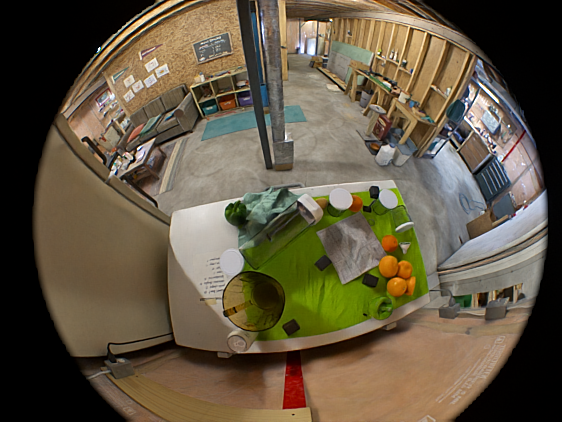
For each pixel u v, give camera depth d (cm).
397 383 18.3
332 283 51.2
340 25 181.0
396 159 171.4
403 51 98.2
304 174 173.9
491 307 13.5
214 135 209.9
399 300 46.9
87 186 20.3
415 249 54.2
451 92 72.9
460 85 53.5
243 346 30.7
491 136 100.5
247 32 43.0
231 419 12.5
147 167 152.8
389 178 172.5
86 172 18.7
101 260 25.8
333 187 65.7
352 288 50.2
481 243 83.2
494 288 40.9
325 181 170.0
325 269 53.2
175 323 44.4
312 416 15.9
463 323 24.3
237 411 16.0
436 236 141.8
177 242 57.6
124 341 22.2
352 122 217.0
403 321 55.4
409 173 177.0
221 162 185.7
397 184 169.2
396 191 64.9
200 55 133.9
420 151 179.6
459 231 142.0
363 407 14.9
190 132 218.4
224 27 94.9
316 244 56.6
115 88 83.9
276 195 58.4
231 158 187.4
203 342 42.4
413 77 120.9
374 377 25.5
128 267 39.3
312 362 44.2
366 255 54.0
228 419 12.3
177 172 184.5
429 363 18.4
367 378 26.2
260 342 43.7
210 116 237.9
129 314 31.5
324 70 329.6
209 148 198.6
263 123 118.8
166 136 203.3
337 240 56.5
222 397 22.5
